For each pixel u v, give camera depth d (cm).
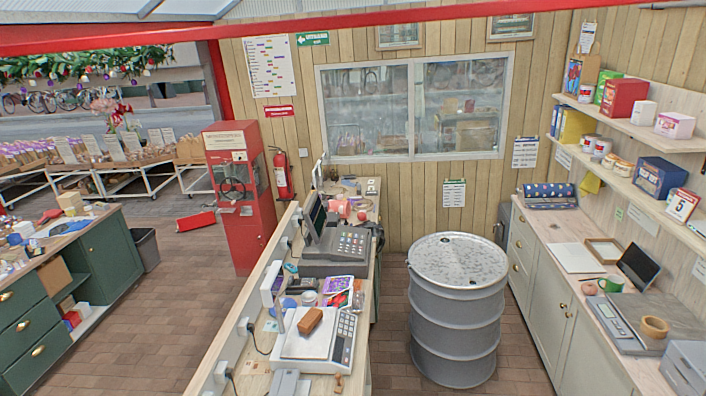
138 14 222.5
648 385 146.7
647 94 199.2
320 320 176.1
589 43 261.2
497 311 231.1
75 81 350.7
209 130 316.8
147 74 286.2
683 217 156.2
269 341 180.1
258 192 356.0
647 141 167.7
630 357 158.7
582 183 247.0
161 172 695.3
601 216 247.6
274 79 331.6
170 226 493.8
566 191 279.6
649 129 180.4
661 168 173.5
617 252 222.9
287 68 326.2
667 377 146.8
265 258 213.6
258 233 354.2
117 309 349.1
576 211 273.0
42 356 273.2
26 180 715.1
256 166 360.9
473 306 218.8
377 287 314.1
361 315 191.1
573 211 273.3
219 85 343.2
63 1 166.7
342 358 160.1
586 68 235.6
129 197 596.4
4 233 354.6
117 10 205.7
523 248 284.1
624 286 198.1
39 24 163.9
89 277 324.7
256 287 195.8
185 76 336.9
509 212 338.5
